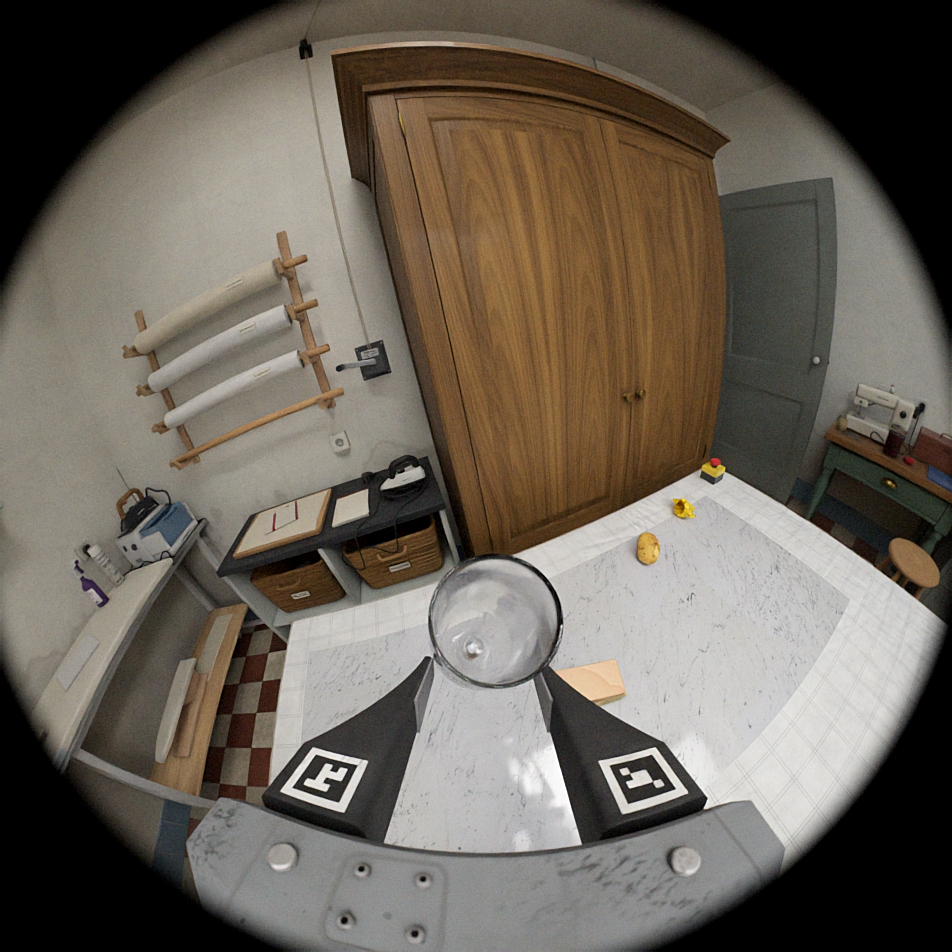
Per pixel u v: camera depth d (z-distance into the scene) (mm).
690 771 236
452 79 311
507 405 770
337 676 535
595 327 732
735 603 455
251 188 630
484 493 875
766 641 351
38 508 378
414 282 567
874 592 255
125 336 670
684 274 715
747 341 1346
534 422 816
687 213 606
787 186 550
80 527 584
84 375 621
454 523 1622
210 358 802
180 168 443
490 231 550
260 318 804
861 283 494
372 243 907
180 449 988
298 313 874
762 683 292
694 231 643
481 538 954
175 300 719
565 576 681
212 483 1113
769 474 1455
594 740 58
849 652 218
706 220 629
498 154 452
